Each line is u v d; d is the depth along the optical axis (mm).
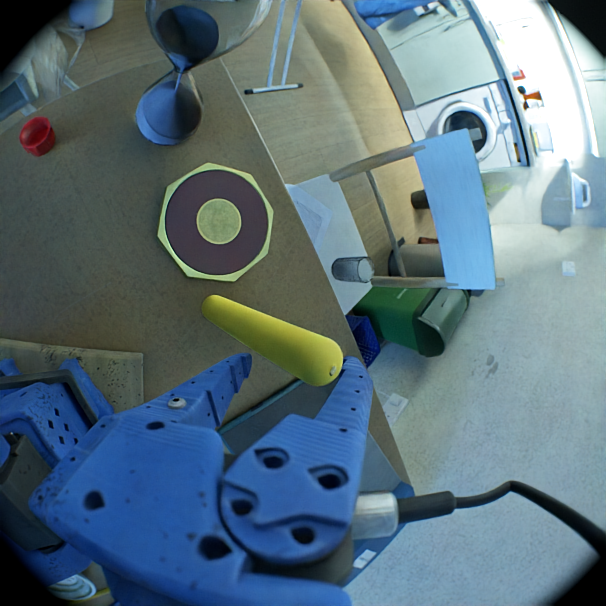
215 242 185
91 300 138
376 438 383
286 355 86
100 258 139
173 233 164
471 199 409
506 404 711
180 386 76
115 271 147
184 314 185
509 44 767
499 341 958
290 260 238
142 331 165
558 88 738
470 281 520
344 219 654
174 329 181
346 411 66
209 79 156
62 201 112
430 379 1004
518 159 1077
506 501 445
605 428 375
